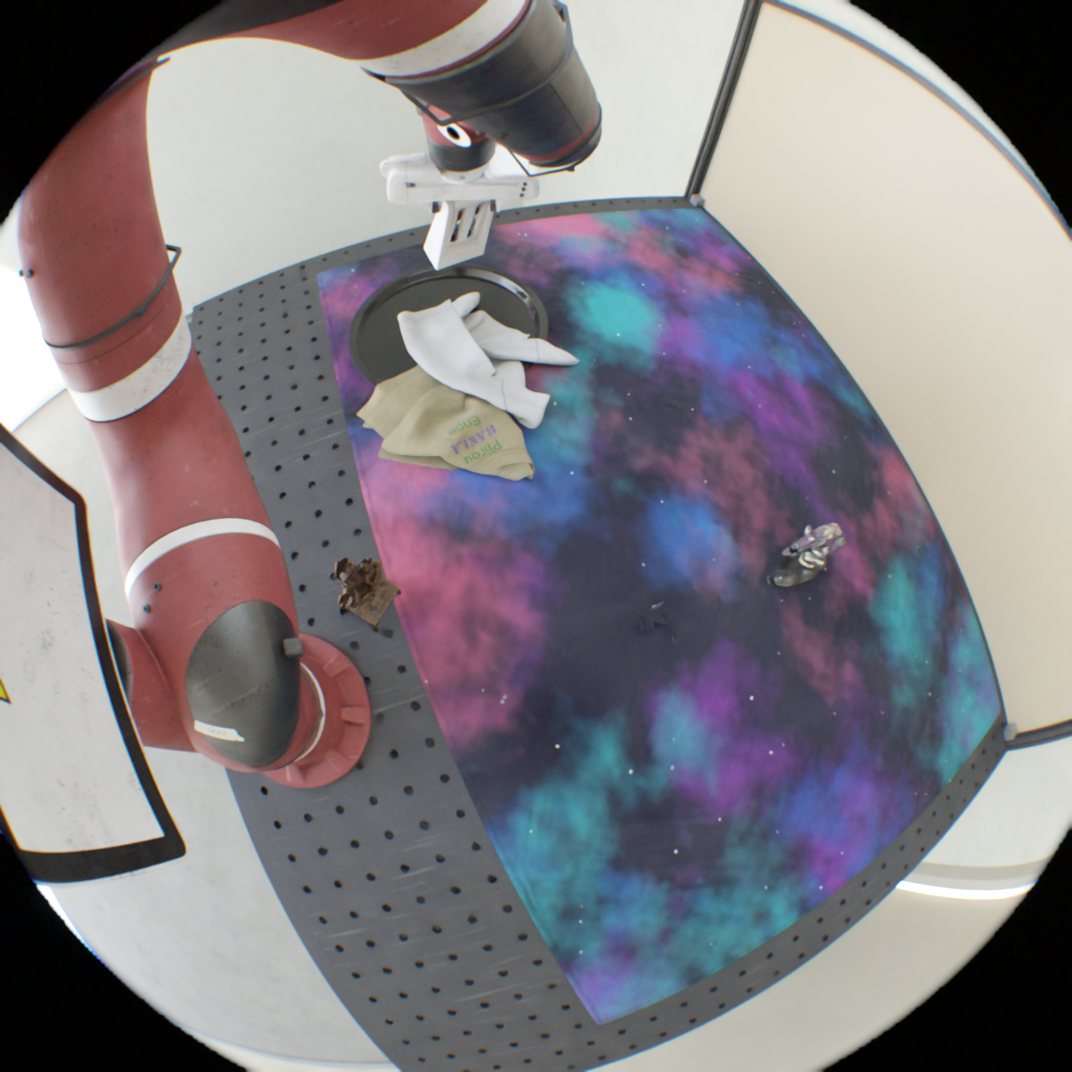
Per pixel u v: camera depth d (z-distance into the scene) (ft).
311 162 5.248
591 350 2.693
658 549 2.283
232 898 3.569
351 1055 2.761
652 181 4.353
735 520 2.363
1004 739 1.965
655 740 1.954
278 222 5.938
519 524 2.270
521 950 1.544
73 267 0.450
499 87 0.526
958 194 1.387
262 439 2.340
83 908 2.614
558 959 1.531
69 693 0.497
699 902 1.662
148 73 0.265
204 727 0.852
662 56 3.030
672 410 2.593
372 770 1.814
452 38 0.361
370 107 4.800
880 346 2.555
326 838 1.670
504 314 2.747
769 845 1.773
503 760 1.882
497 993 1.436
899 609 2.267
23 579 0.475
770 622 2.181
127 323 0.632
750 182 2.908
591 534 2.283
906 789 1.868
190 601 0.813
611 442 2.478
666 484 2.415
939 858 2.840
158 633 0.793
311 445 2.346
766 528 2.375
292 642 0.942
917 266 1.978
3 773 0.226
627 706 2.004
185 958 2.953
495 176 1.596
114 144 0.350
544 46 0.465
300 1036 2.768
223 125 3.870
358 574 1.797
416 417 2.294
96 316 0.562
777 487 2.475
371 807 1.751
